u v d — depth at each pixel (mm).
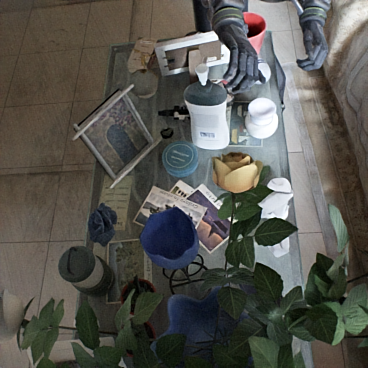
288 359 502
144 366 559
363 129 1607
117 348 529
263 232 575
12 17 2611
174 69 1152
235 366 547
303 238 1700
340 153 1858
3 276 1786
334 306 496
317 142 1894
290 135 1940
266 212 899
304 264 1650
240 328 542
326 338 462
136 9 2493
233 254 599
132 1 2533
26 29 2538
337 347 1492
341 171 1817
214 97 861
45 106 2216
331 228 1695
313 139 1906
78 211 1890
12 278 1776
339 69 1862
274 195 906
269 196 905
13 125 2183
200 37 1032
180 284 884
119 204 1009
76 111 2172
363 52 1632
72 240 1827
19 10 2635
